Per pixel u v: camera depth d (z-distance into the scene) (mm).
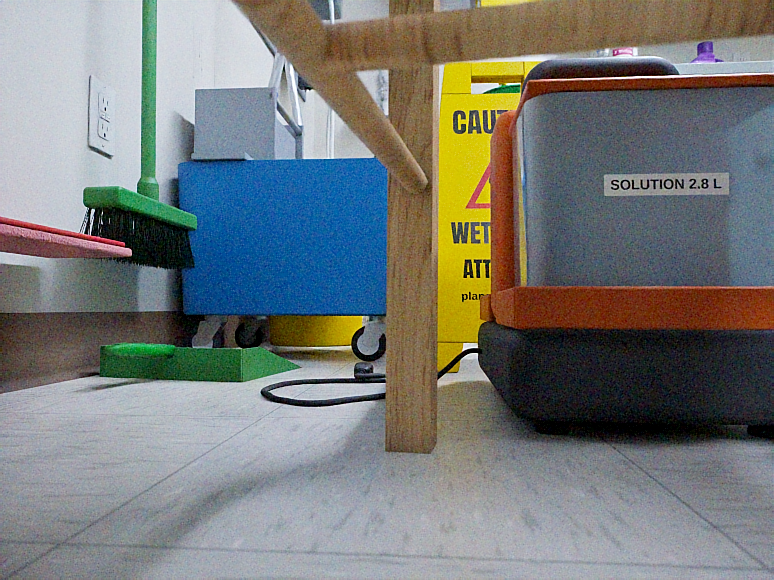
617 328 463
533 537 269
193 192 1152
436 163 446
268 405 633
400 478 362
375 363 1117
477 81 1126
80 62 894
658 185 479
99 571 234
